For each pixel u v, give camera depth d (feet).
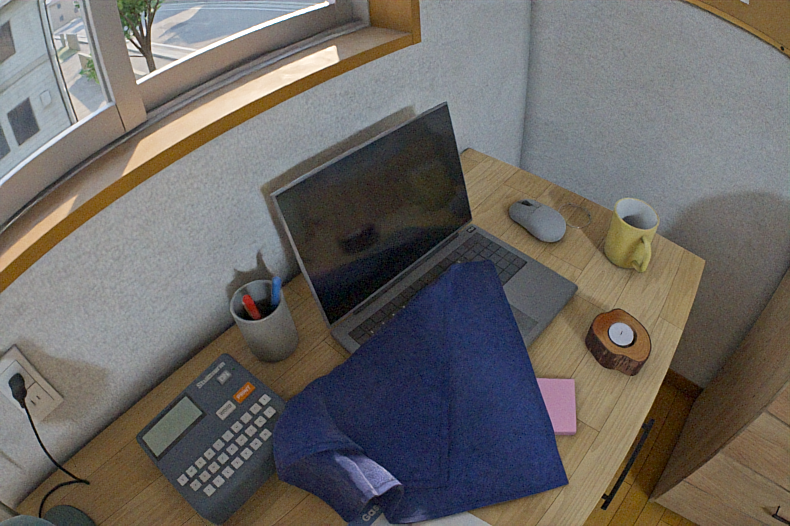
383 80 2.223
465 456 1.586
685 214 3.008
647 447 3.529
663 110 2.695
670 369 3.884
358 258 2.010
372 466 1.411
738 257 2.763
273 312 1.787
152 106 1.727
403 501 1.473
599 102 3.074
